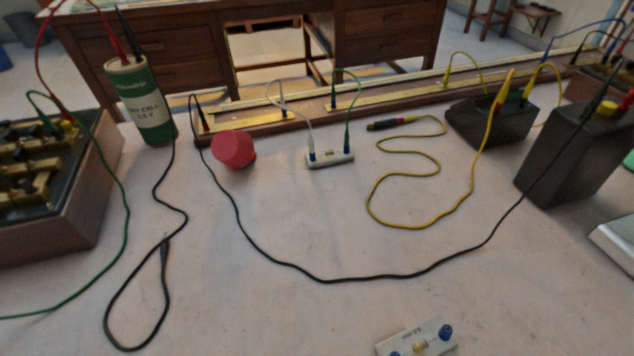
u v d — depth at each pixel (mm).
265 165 555
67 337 346
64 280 397
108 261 416
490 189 505
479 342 337
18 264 408
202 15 1415
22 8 3101
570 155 406
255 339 342
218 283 391
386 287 385
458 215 466
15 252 395
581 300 370
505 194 497
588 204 479
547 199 455
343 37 1681
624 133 386
